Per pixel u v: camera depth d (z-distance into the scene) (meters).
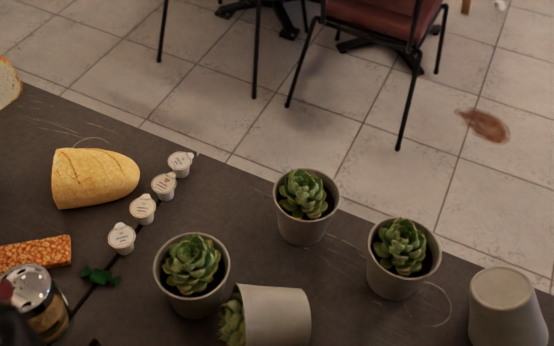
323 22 1.946
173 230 0.751
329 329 0.665
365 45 2.478
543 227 1.883
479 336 0.627
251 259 0.725
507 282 0.613
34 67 2.345
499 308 0.587
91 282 0.695
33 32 2.507
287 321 0.596
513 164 2.072
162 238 0.742
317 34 2.576
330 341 0.655
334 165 2.037
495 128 2.197
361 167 2.035
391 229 0.645
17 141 0.849
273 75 2.365
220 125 2.153
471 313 0.630
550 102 2.314
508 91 2.351
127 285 0.694
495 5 2.766
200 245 0.633
